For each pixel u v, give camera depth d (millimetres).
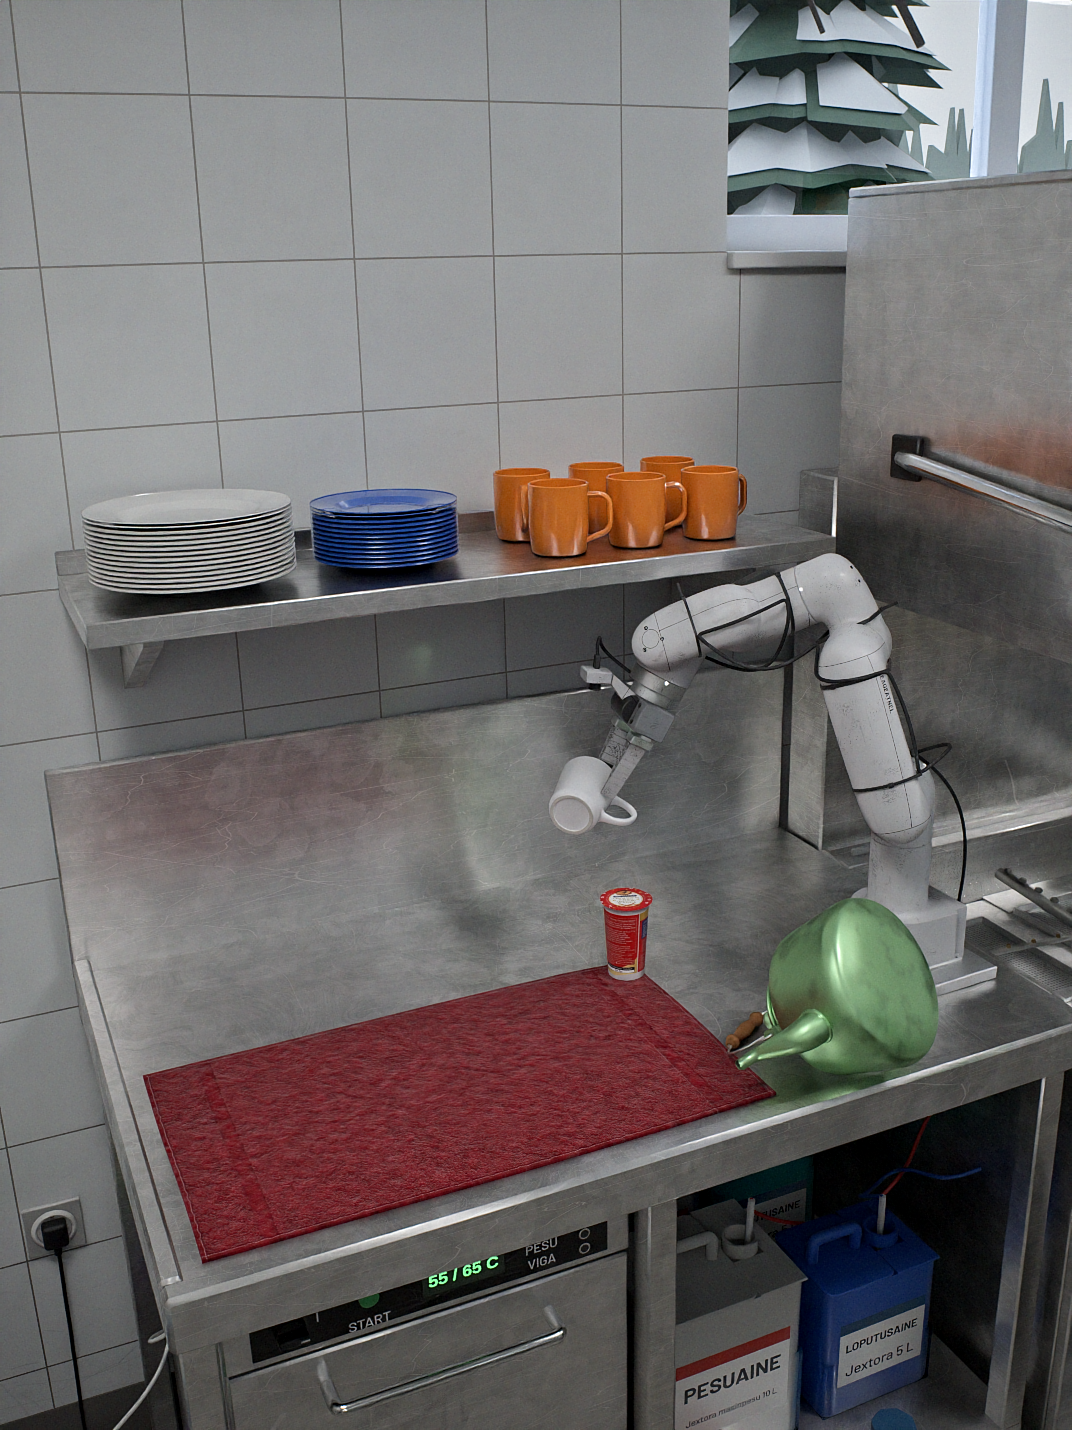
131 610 1568
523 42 1831
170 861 1921
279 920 2014
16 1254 2007
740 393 2115
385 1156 1494
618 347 2010
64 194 1653
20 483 1723
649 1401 1614
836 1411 1955
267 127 1728
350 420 1876
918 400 1877
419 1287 1464
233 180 1729
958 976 1813
